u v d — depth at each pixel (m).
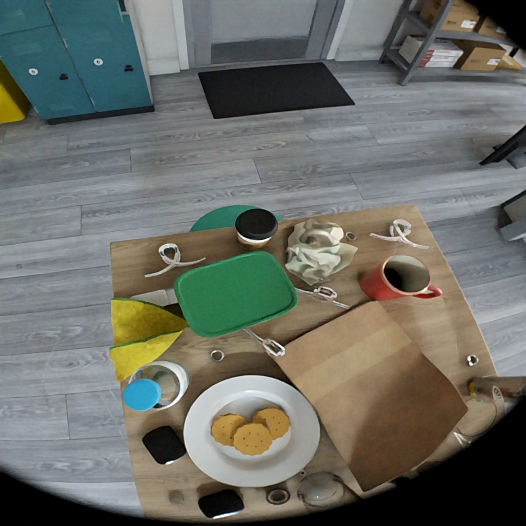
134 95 1.615
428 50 1.730
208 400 0.442
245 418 0.434
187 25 1.713
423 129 1.730
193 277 0.495
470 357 0.474
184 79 1.962
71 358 1.141
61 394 1.073
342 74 1.988
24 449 0.965
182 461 0.411
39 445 0.976
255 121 1.758
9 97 1.629
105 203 1.490
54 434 1.000
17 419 1.021
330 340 0.494
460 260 1.321
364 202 1.478
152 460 0.411
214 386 0.451
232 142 1.678
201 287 0.486
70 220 1.445
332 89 1.896
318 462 0.406
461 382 0.455
